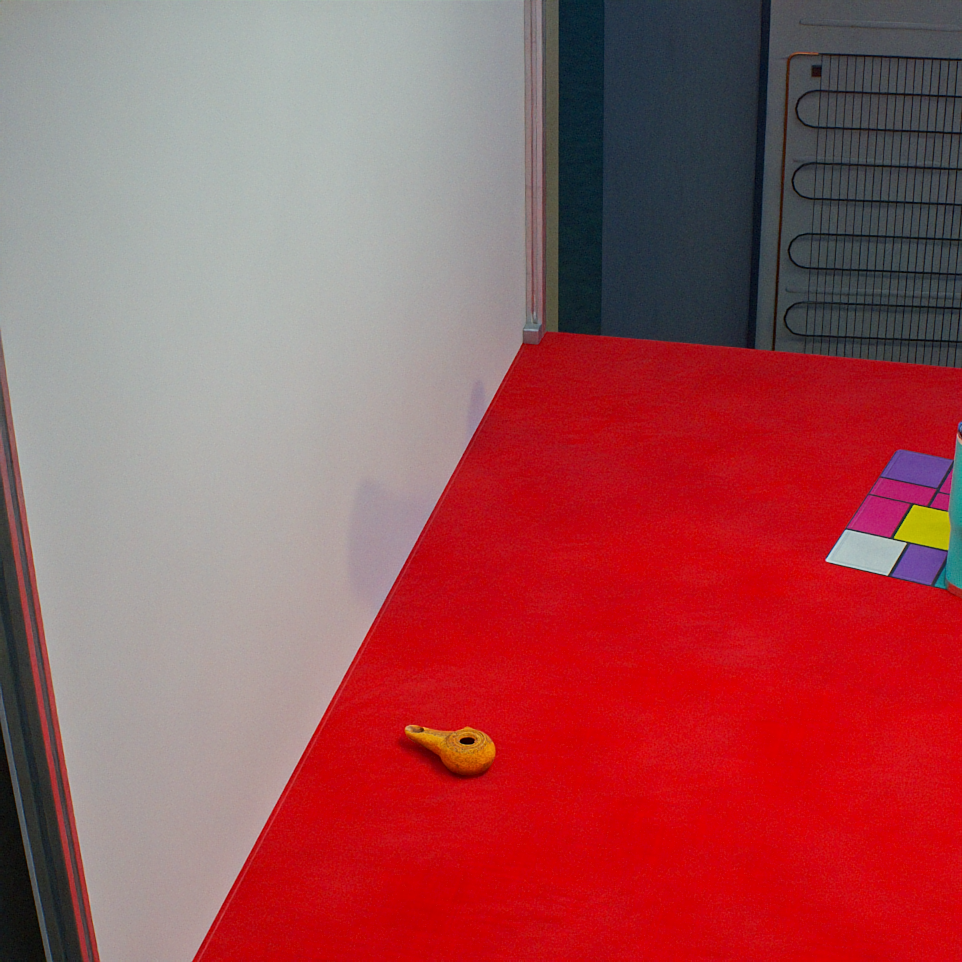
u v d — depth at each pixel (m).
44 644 1.435
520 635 2.452
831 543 2.646
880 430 2.951
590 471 2.844
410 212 2.462
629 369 3.158
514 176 3.061
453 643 2.438
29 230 1.405
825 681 2.348
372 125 2.253
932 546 2.633
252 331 1.917
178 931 1.868
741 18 3.978
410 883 2.023
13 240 1.381
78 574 1.558
